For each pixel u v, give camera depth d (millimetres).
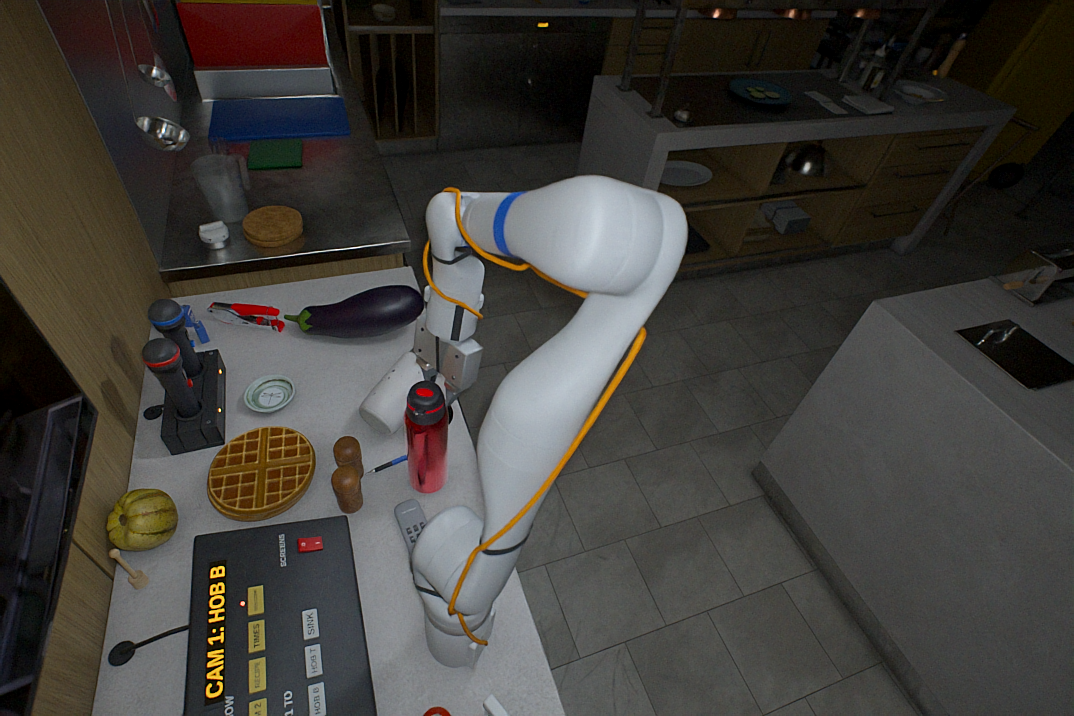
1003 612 1409
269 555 871
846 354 1705
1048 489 1269
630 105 2412
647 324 2798
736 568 1945
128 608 848
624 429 2324
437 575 627
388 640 851
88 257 994
